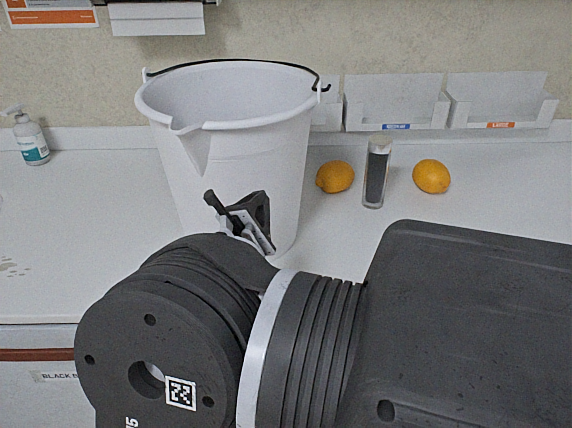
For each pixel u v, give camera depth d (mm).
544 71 1065
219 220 534
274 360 192
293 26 1003
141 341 206
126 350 210
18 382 817
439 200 940
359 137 1154
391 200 943
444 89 1093
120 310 205
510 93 1097
